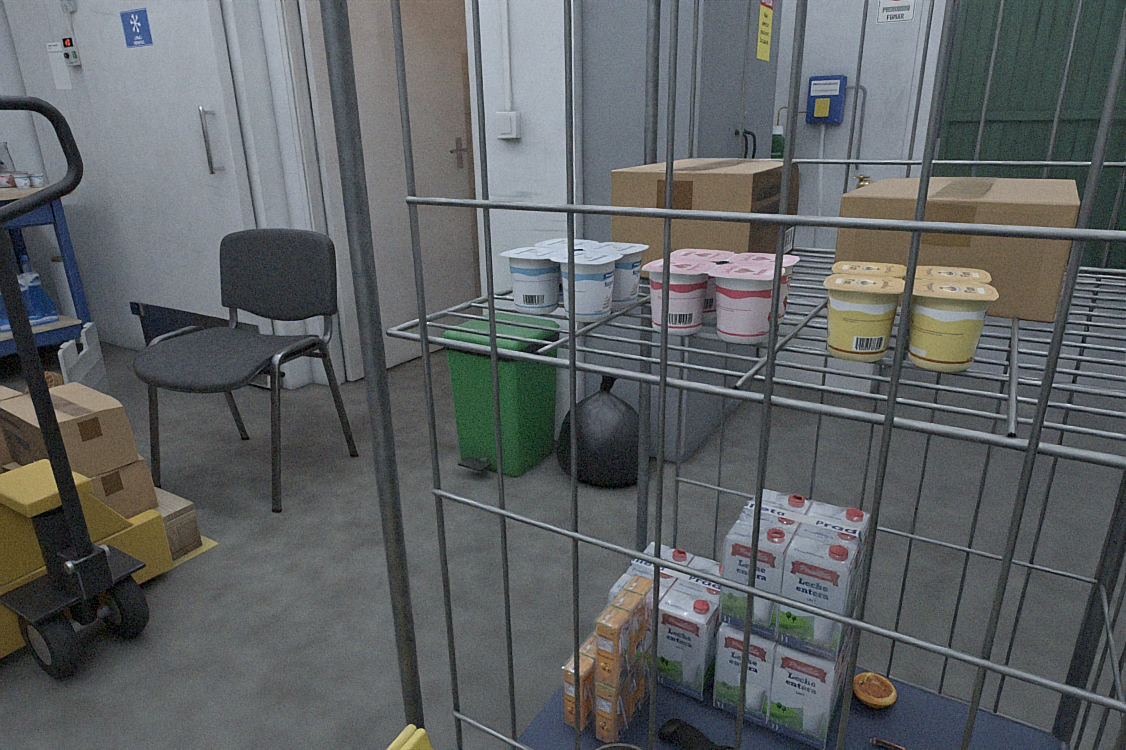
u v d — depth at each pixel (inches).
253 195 119.41
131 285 148.12
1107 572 42.23
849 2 121.73
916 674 61.25
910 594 71.47
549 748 46.72
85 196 147.05
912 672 61.47
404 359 142.93
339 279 126.34
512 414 92.76
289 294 98.80
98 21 122.56
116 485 74.83
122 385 133.98
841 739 23.51
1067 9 188.04
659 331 28.00
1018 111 198.94
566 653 64.42
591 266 28.69
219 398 126.64
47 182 153.57
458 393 96.43
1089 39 187.55
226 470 100.01
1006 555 19.10
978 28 198.98
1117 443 103.05
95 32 123.93
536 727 48.36
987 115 202.89
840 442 105.02
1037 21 191.94
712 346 101.72
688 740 45.07
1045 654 63.23
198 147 118.69
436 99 137.72
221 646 66.10
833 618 22.04
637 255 31.24
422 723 36.50
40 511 57.93
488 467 98.24
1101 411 20.27
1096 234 15.84
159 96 120.02
